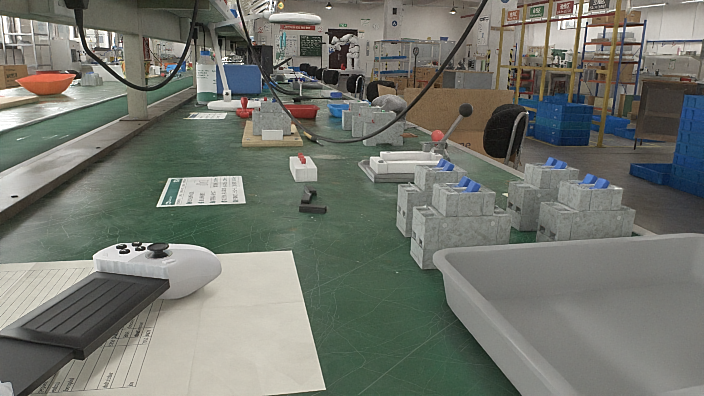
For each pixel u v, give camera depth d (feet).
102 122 4.329
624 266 1.330
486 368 0.978
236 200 2.071
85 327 0.932
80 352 0.869
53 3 2.089
